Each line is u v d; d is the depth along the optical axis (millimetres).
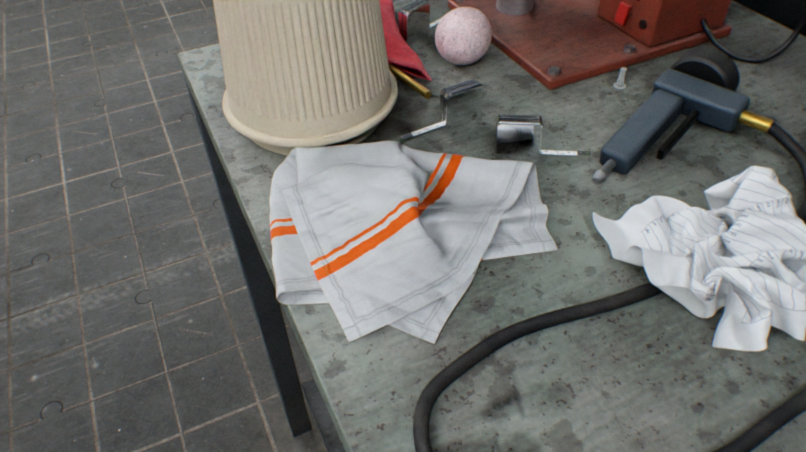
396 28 708
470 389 400
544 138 588
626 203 520
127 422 1336
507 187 528
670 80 580
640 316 436
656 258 445
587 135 589
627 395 393
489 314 442
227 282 1614
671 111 558
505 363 413
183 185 1903
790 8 722
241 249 911
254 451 1280
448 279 454
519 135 547
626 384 398
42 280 1639
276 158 579
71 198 1875
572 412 386
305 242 487
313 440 1294
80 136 2105
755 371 402
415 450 371
